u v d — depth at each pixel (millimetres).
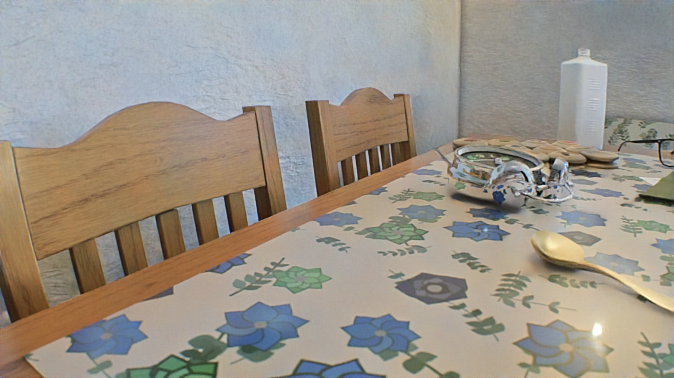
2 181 291
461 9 2142
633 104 1749
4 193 292
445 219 427
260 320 250
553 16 1883
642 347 201
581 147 761
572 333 223
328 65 1344
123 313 252
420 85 1864
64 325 234
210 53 987
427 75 1907
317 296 279
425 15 1835
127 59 823
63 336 223
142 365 203
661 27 1594
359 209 464
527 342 219
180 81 935
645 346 201
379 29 1559
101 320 242
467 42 2165
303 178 1321
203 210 481
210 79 999
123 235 395
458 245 360
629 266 301
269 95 1162
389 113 872
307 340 230
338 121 710
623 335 214
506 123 2132
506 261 324
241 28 1049
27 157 311
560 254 314
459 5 2126
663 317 226
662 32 1597
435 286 289
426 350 218
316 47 1286
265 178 561
